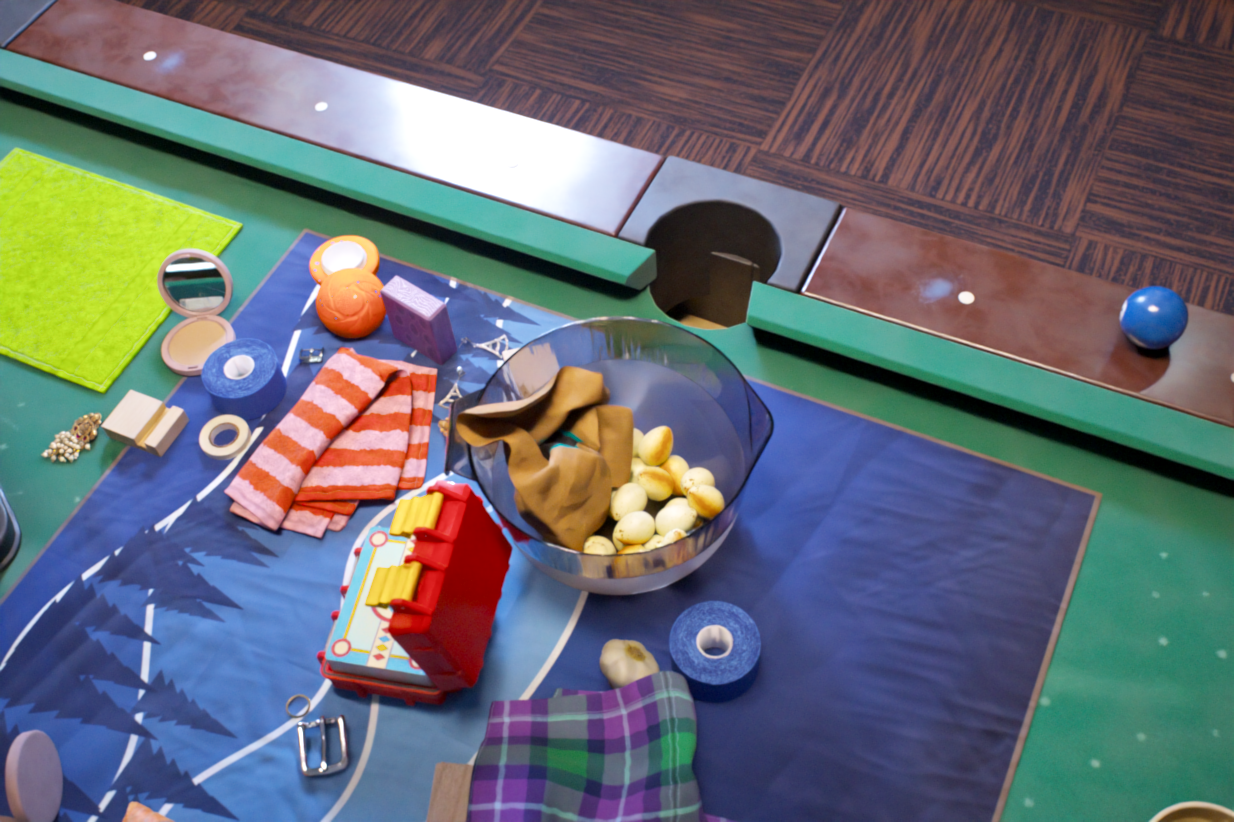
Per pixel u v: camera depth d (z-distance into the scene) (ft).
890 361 3.943
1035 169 8.016
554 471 3.485
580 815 3.235
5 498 4.032
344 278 4.236
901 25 8.917
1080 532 3.699
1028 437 3.906
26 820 3.265
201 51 5.080
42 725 3.589
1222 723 3.347
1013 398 3.826
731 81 8.709
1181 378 3.819
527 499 3.438
